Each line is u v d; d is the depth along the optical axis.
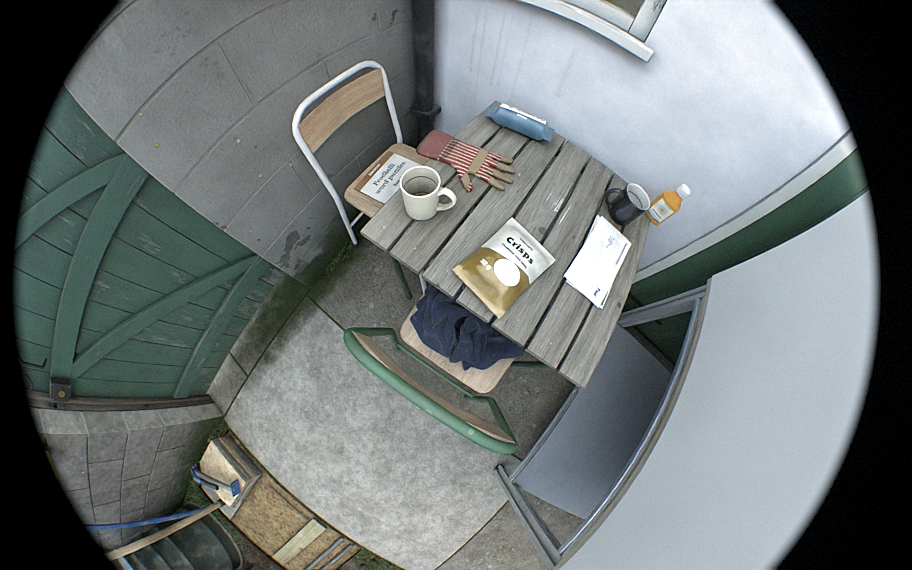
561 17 0.377
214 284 0.786
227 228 0.606
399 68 0.750
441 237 0.560
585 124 0.624
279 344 1.164
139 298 0.470
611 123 0.560
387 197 0.875
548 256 0.547
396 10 0.517
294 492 0.958
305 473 0.997
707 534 0.133
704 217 0.534
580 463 0.859
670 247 0.727
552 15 0.384
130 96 0.137
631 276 0.559
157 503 0.511
